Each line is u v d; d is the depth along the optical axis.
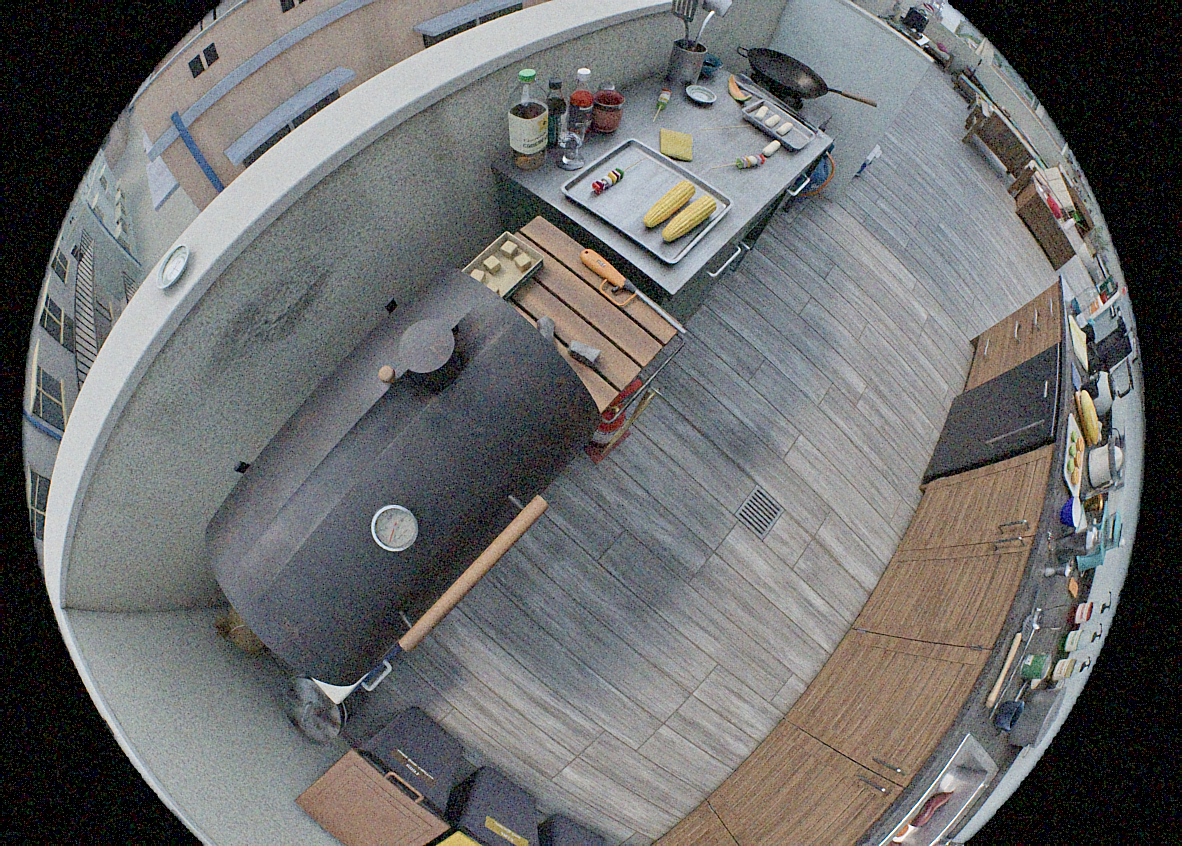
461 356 0.661
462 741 1.359
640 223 0.965
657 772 1.369
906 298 1.968
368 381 0.651
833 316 1.884
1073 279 2.533
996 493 1.124
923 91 2.912
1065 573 0.632
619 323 0.889
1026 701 0.606
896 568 1.463
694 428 1.703
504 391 0.670
